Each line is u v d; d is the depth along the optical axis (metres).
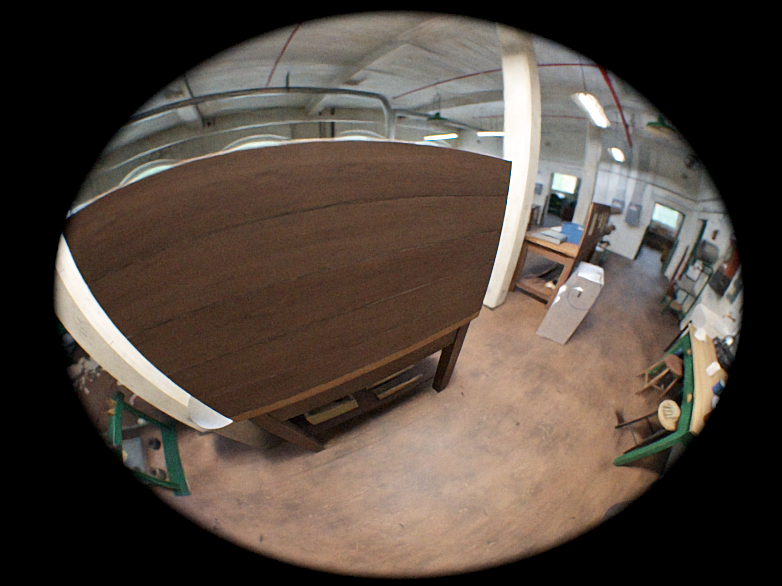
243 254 0.328
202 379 0.383
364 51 1.412
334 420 1.096
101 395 0.796
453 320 0.891
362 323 0.597
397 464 0.989
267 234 0.336
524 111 1.035
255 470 0.832
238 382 0.454
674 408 0.539
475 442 1.097
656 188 2.691
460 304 0.848
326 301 0.490
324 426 1.054
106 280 0.171
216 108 2.237
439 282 0.690
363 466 0.971
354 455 1.037
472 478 0.868
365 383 0.831
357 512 0.678
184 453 0.762
